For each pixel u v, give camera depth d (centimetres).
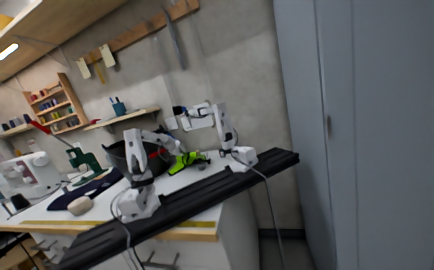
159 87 90.9
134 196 39.8
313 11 30.9
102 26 87.7
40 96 120.1
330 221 45.4
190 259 44.4
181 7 72.6
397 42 27.9
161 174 79.3
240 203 67.7
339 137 35.4
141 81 92.7
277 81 73.7
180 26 76.9
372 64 29.7
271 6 65.0
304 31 37.2
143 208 41.4
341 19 28.8
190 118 71.6
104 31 88.4
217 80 80.9
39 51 99.9
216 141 92.9
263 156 58.5
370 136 33.8
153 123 100.6
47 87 113.7
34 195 95.3
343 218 41.7
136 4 78.9
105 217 54.3
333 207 41.5
